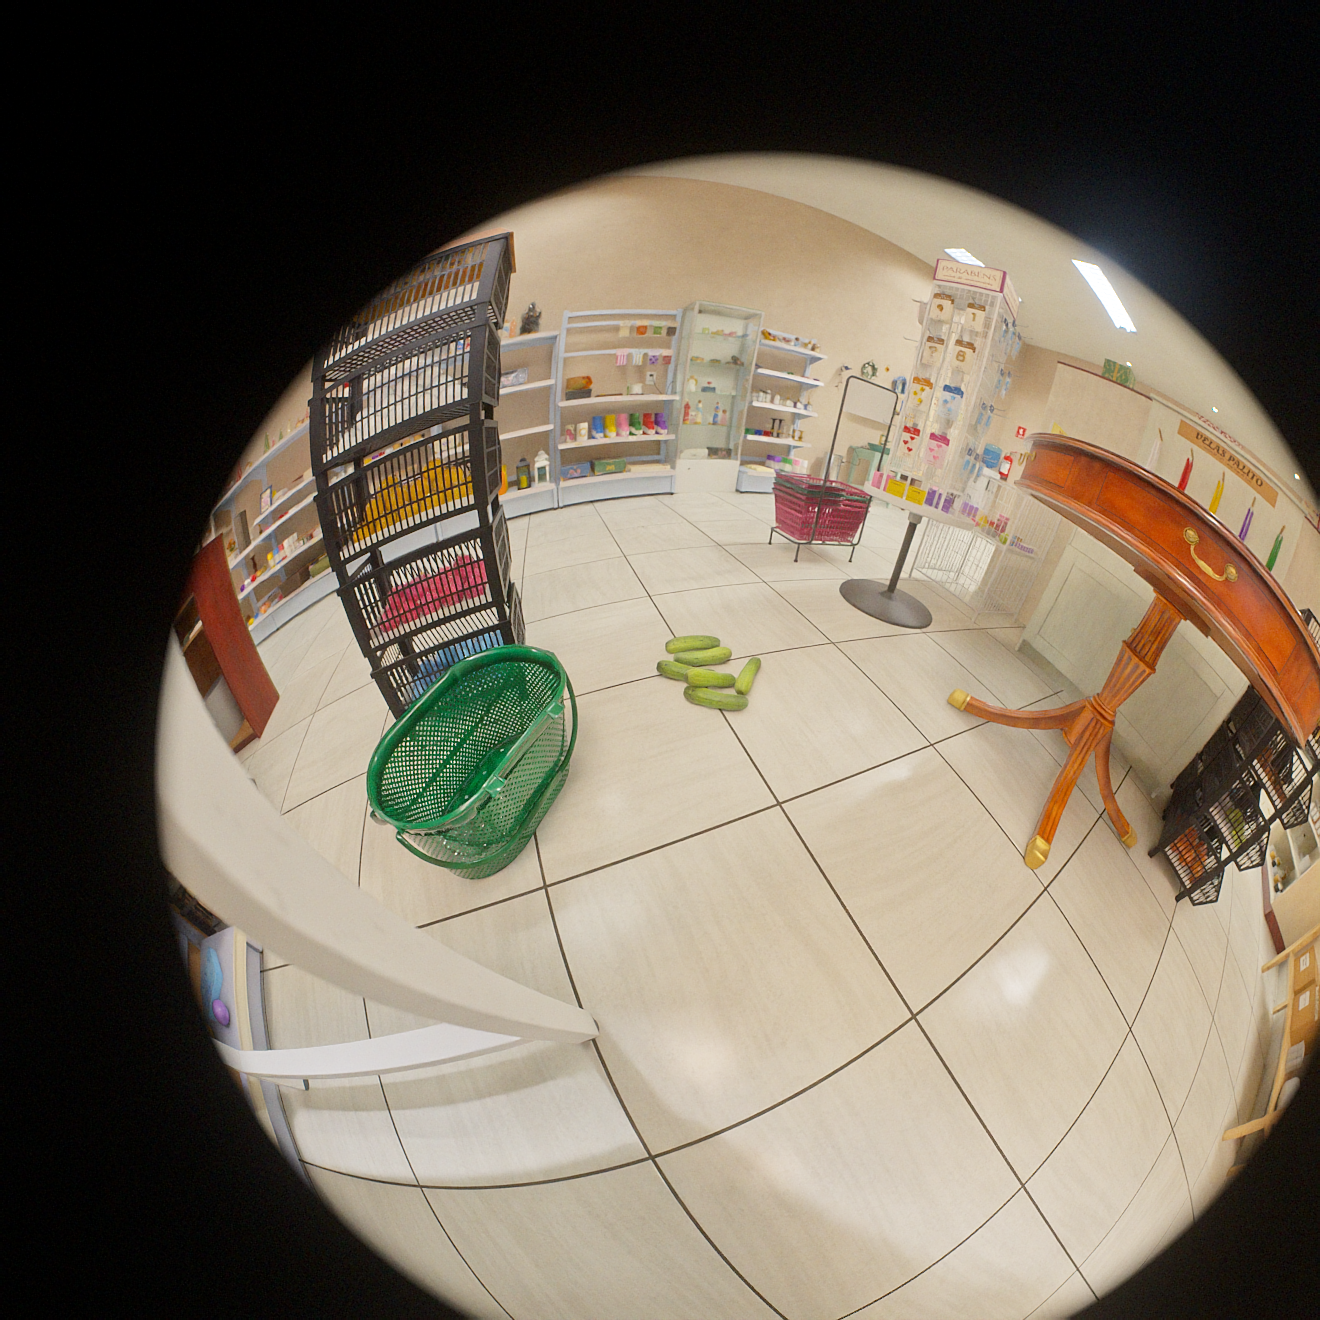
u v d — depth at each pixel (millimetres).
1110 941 681
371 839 557
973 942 667
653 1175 344
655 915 627
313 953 64
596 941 576
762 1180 363
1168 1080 386
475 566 685
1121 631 1069
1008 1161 363
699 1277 214
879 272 1287
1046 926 702
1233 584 193
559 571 1418
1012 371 2491
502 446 1744
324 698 762
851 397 1075
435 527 1683
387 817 383
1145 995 574
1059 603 1297
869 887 722
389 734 478
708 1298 179
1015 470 3601
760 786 838
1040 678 1477
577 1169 320
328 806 555
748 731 936
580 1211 266
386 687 601
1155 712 1023
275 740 585
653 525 1925
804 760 905
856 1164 388
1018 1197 298
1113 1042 502
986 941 670
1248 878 926
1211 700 755
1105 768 863
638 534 1795
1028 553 1500
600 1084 427
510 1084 382
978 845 823
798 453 3016
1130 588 956
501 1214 206
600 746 838
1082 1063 482
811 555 1854
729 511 2296
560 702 618
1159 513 258
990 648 1534
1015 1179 331
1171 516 241
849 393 1056
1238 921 730
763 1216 317
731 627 1235
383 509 345
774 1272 235
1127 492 293
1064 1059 495
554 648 1050
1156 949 663
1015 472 3619
